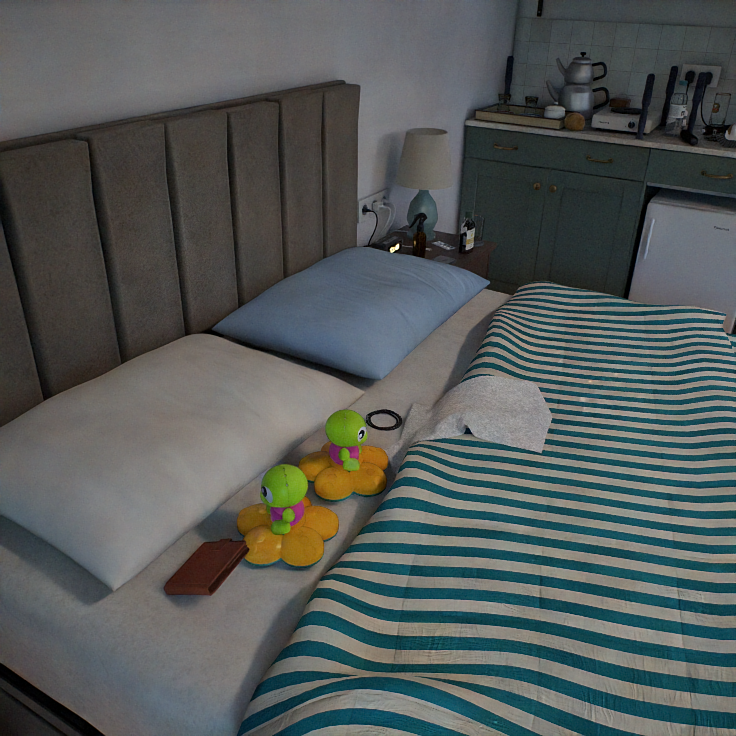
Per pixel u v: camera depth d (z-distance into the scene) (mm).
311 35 2143
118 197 1578
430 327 1886
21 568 1167
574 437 1445
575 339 1838
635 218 3043
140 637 1051
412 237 2769
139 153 1591
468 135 3271
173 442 1270
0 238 1360
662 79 3239
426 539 1169
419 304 1877
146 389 1419
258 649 1044
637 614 1045
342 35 2277
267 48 1991
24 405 1505
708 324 1883
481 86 3312
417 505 1219
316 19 2144
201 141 1745
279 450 1388
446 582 1092
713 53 3100
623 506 1259
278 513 1205
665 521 1226
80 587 1133
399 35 2574
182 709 974
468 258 2609
